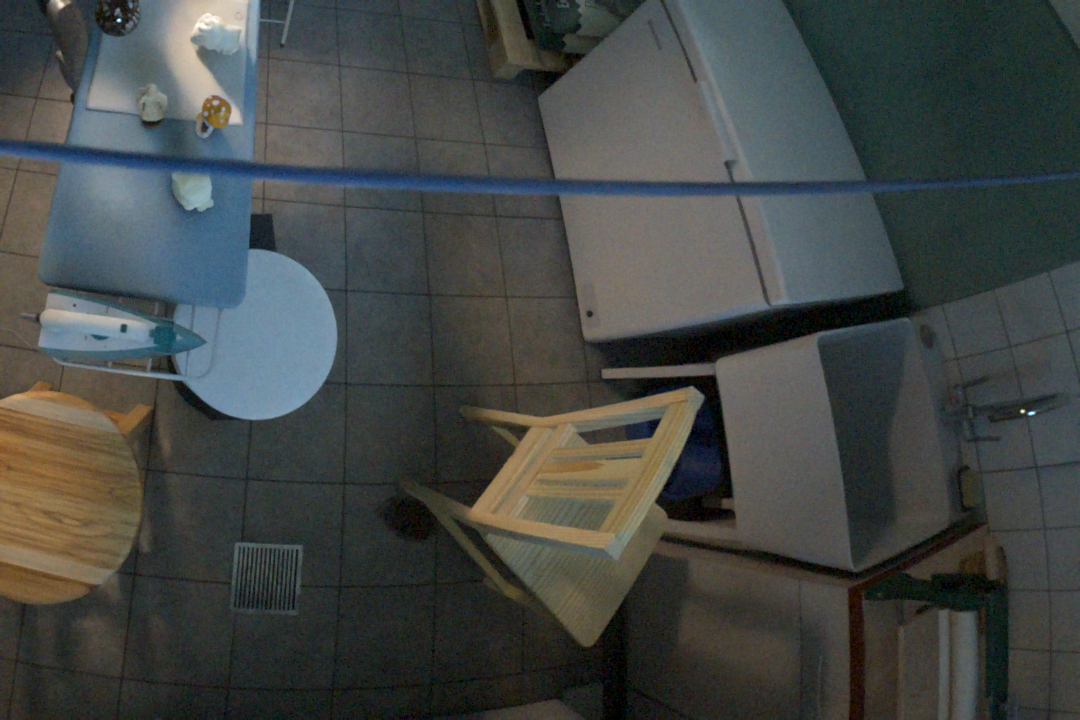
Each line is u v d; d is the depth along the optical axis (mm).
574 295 1714
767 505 825
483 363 1596
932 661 322
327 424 1501
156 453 1446
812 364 833
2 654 1109
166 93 1127
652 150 1442
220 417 1446
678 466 1363
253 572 1266
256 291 1085
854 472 847
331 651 1143
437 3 2424
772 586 716
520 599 1060
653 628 966
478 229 1851
